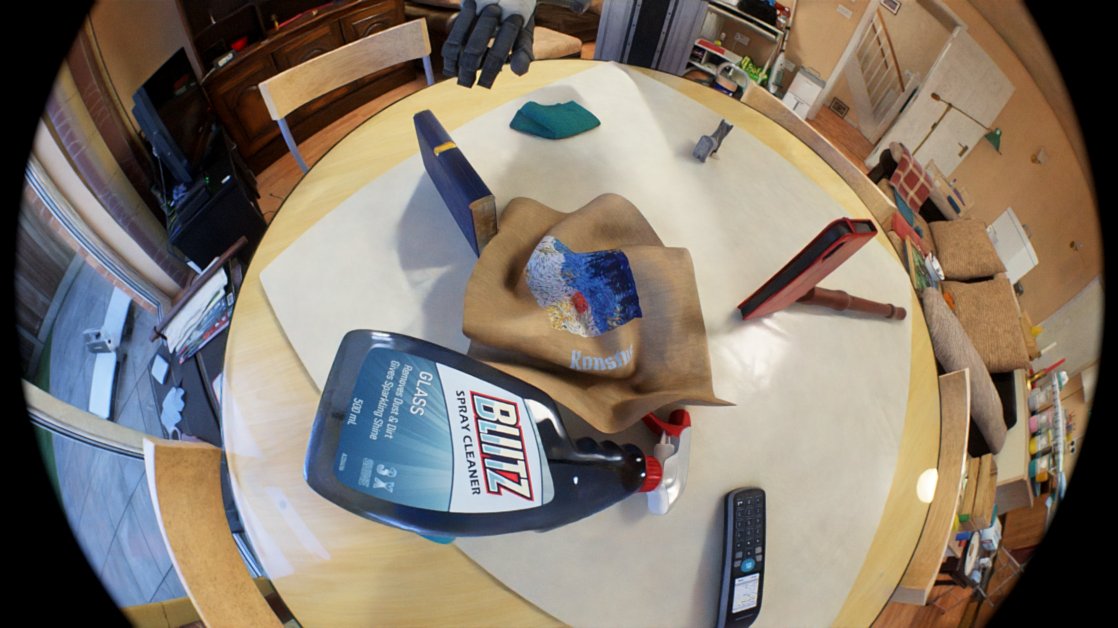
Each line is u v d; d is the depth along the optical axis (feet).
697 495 0.795
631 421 0.734
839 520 0.729
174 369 1.763
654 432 0.855
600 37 2.356
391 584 0.597
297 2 3.532
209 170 2.587
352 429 0.467
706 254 1.248
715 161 1.585
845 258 0.798
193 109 2.188
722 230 1.328
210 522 0.572
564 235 1.015
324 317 0.948
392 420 0.509
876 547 0.652
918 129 5.165
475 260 1.119
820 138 2.075
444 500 0.493
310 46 3.760
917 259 3.005
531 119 1.517
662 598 0.633
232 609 0.363
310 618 0.450
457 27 0.703
